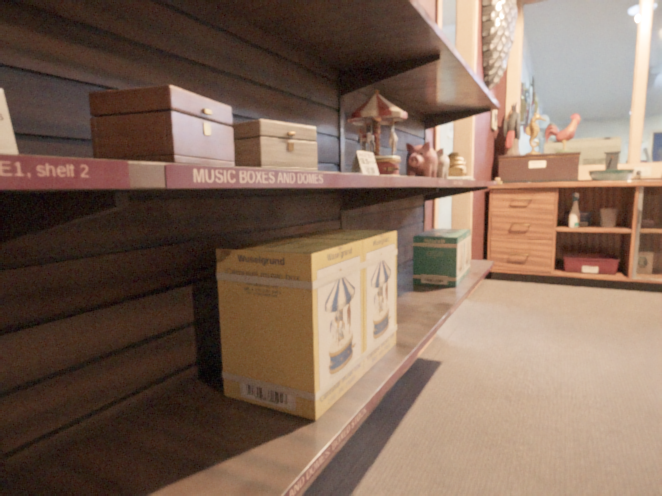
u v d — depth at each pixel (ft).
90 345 1.905
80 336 1.862
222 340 2.214
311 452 1.762
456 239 4.545
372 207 4.663
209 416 2.062
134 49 2.022
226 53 2.564
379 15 2.620
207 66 2.459
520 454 4.083
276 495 1.518
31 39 1.634
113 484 1.593
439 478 3.769
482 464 3.947
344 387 2.256
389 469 3.904
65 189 0.804
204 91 2.425
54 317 1.779
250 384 2.159
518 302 9.424
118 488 1.570
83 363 1.899
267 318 2.052
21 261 1.659
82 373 1.879
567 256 11.605
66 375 1.817
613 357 6.325
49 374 1.773
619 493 3.542
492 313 8.645
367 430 4.542
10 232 1.251
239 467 1.676
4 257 1.592
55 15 1.723
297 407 2.037
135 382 2.120
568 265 10.900
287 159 1.976
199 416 2.064
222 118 1.501
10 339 1.623
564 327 7.704
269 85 2.949
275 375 2.076
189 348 2.424
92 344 1.913
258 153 1.866
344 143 3.962
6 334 1.611
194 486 1.573
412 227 5.960
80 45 1.799
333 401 2.148
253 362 2.132
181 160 1.277
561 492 3.567
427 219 6.722
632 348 6.656
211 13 2.441
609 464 3.911
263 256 2.013
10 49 1.575
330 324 2.076
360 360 2.423
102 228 1.926
